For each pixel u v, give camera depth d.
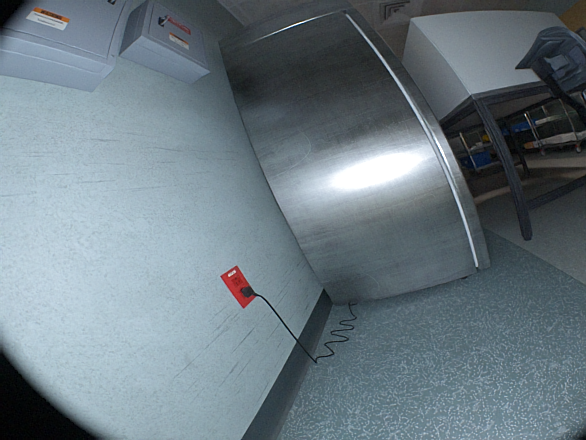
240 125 0.867
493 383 0.232
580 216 0.722
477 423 0.134
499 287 0.597
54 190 0.161
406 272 0.757
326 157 0.755
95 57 0.172
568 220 0.759
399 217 0.740
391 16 1.841
